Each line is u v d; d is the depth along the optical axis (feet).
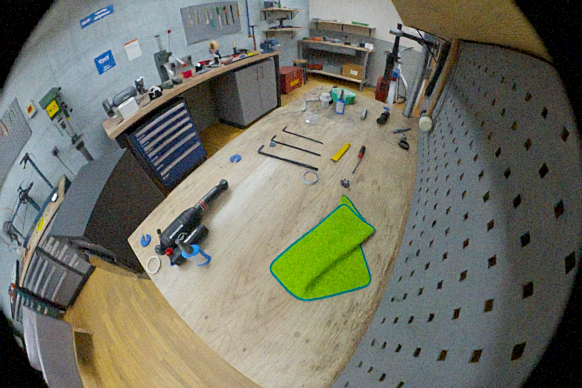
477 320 0.189
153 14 2.769
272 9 5.837
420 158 1.450
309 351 0.814
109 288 3.380
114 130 2.842
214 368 2.566
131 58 3.274
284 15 7.156
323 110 2.348
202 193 1.539
